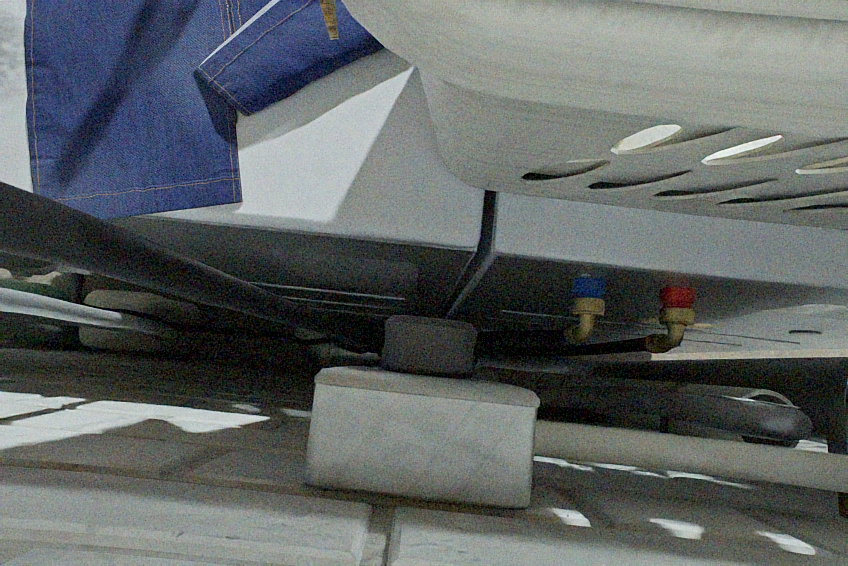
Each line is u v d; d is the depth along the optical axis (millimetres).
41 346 1298
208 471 234
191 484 211
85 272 616
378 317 1119
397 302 794
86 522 158
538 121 219
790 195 309
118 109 383
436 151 384
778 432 345
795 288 404
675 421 466
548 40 113
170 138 380
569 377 820
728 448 273
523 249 374
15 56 391
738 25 108
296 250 466
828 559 208
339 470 221
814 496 349
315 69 371
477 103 212
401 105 388
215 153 379
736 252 375
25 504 170
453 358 257
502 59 124
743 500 305
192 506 183
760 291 428
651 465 273
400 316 265
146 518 166
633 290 486
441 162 382
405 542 170
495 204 402
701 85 123
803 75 115
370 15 134
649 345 486
